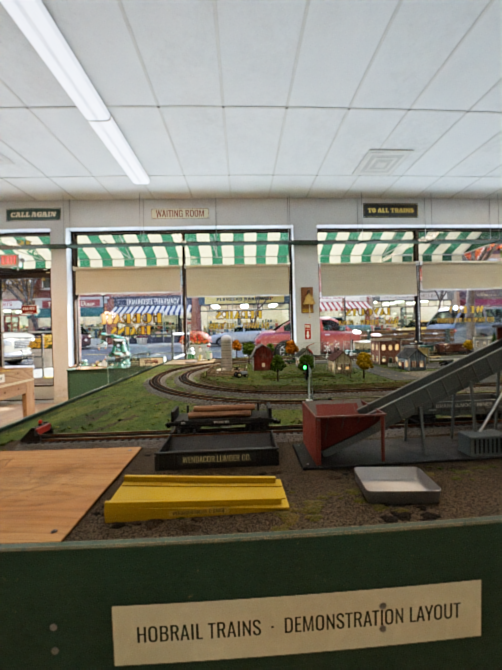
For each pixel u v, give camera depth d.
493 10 1.887
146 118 2.832
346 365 1.569
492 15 1.920
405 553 0.353
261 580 0.345
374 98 2.651
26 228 4.476
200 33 2.021
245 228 4.754
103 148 3.272
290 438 0.683
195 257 6.105
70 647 0.334
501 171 3.960
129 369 4.135
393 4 1.854
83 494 0.459
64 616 0.334
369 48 2.161
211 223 4.610
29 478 0.514
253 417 0.695
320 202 4.691
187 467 0.548
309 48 2.154
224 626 0.342
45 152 3.300
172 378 1.644
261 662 0.345
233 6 1.851
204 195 4.504
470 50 2.179
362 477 0.491
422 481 0.469
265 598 0.345
